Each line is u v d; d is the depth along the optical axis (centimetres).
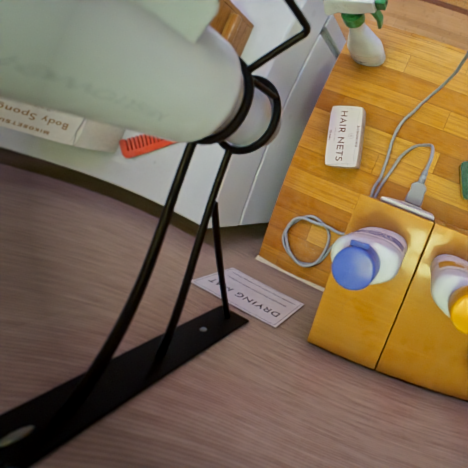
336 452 19.5
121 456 15.6
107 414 16.9
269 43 42.3
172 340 22.8
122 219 40.5
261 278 44.0
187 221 51.1
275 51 17.5
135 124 11.9
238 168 44.6
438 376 32.0
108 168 41.7
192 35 11.4
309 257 51.0
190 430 17.3
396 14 130.5
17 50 8.1
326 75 61.9
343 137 48.8
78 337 21.0
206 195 41.5
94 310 23.5
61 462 15.2
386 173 51.5
